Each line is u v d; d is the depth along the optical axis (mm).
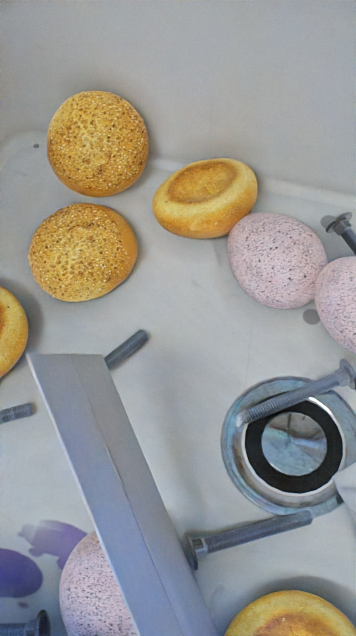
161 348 439
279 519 382
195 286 458
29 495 400
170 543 354
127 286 459
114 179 461
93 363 365
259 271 408
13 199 492
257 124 446
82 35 419
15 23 425
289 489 398
